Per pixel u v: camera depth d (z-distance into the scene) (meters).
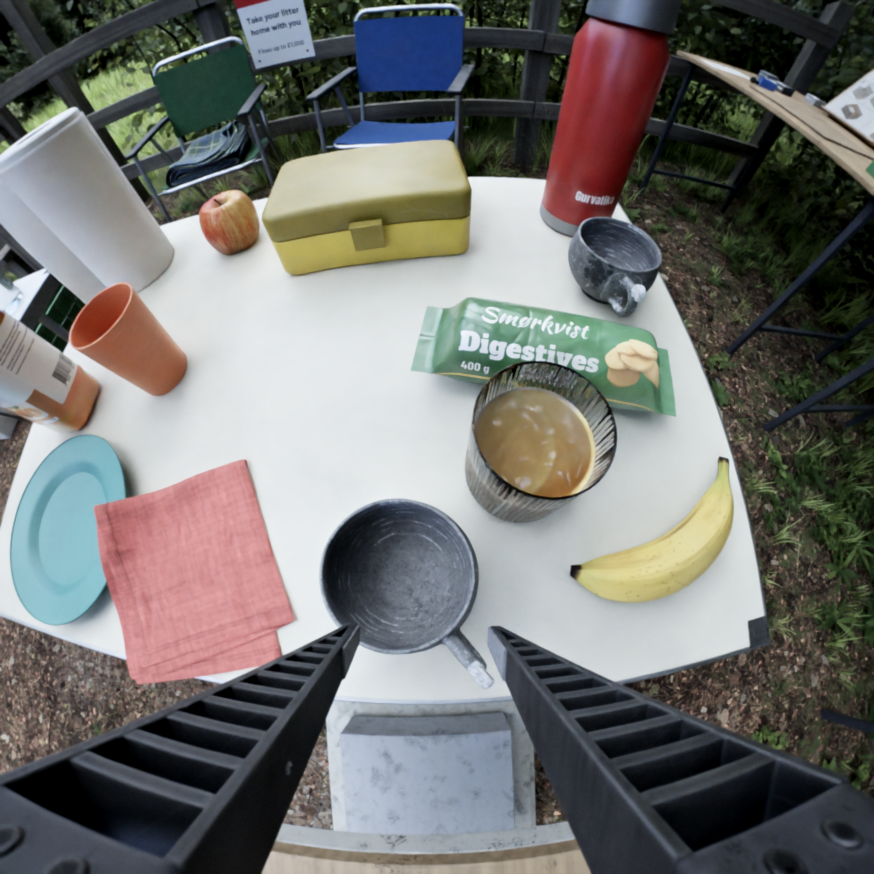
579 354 0.225
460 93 0.808
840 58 0.812
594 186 0.295
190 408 0.292
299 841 0.184
